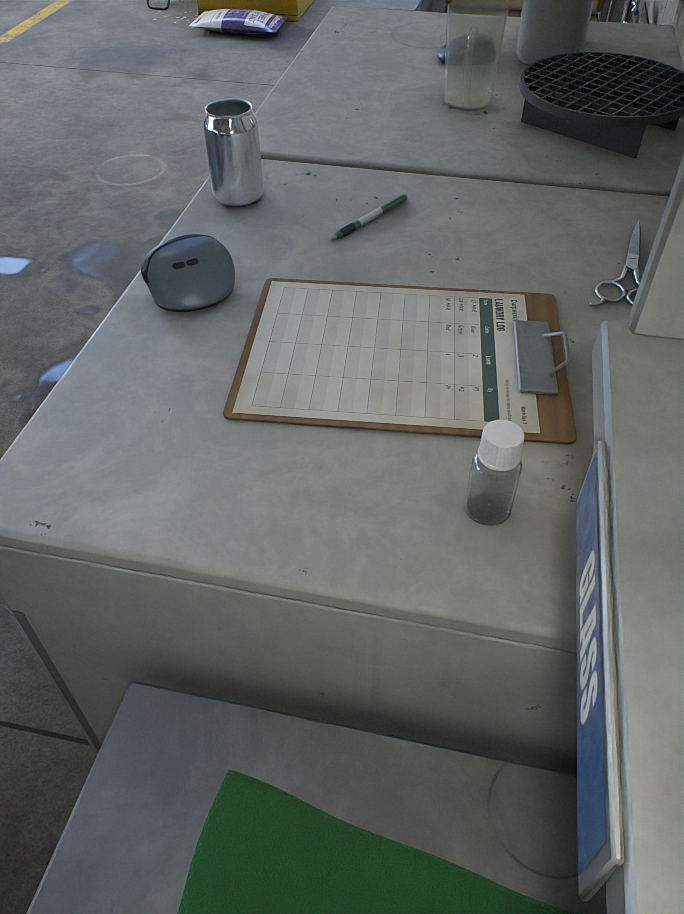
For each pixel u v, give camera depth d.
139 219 3.076
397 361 0.728
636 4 2.003
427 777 0.631
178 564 0.568
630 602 0.217
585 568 0.248
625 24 1.429
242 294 0.815
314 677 0.650
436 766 0.638
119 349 0.749
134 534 0.586
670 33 1.391
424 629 0.555
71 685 0.785
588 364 0.728
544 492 0.614
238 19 4.556
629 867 0.170
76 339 2.518
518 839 0.598
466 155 1.048
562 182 0.997
